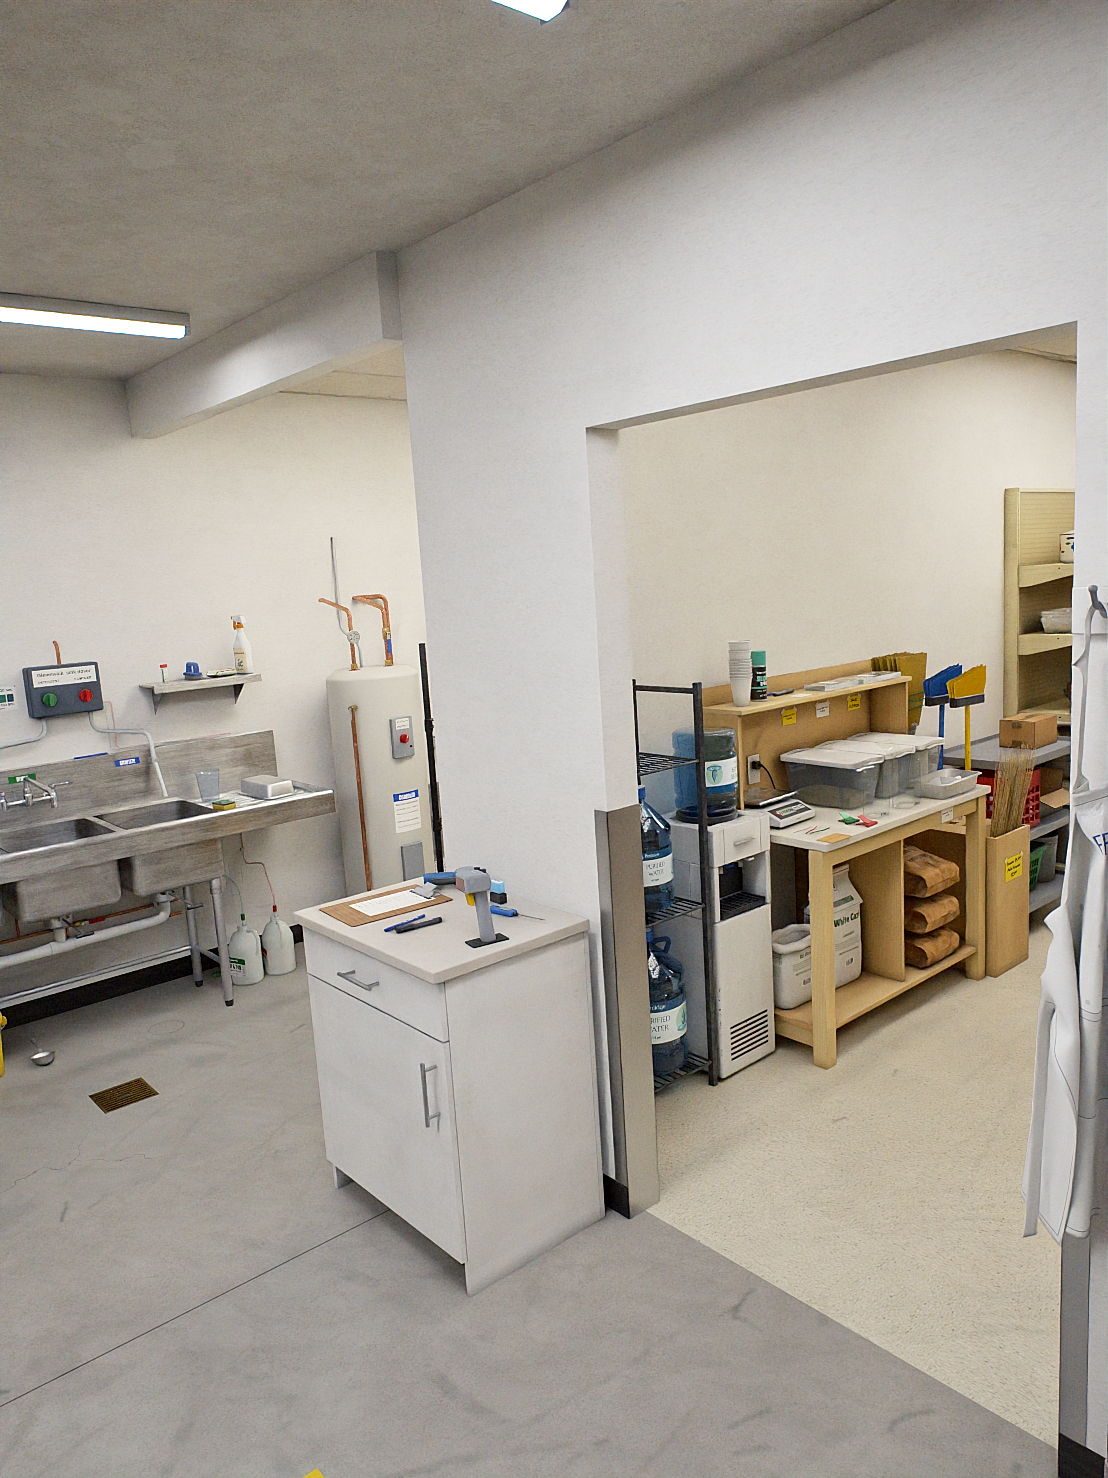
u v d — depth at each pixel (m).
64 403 4.608
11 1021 4.667
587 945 2.902
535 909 2.994
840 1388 2.355
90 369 4.477
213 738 5.140
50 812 4.660
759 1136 3.408
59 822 4.613
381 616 5.735
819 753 4.293
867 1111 3.520
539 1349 2.531
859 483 4.621
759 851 3.795
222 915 4.698
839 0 1.885
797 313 2.150
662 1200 3.096
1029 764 4.807
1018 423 5.506
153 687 4.769
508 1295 2.728
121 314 3.541
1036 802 5.013
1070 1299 2.022
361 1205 3.166
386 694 5.199
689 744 4.032
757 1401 2.333
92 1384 2.509
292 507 5.345
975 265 1.862
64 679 4.620
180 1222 3.137
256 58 1.960
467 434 3.037
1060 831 5.589
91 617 4.754
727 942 3.717
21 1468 2.277
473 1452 2.245
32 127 2.185
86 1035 4.540
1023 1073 3.708
